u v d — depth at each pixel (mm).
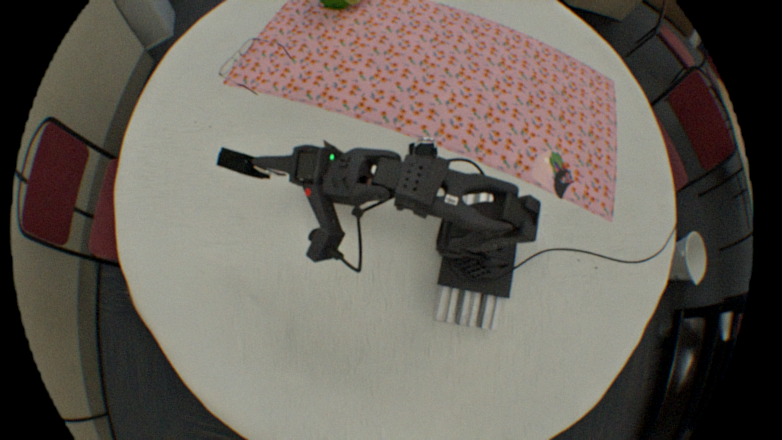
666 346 1230
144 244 573
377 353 549
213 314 557
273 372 535
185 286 567
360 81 679
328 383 534
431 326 562
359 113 658
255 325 555
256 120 654
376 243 595
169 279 567
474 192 340
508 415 520
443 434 512
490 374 541
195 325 545
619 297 575
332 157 361
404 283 579
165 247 583
